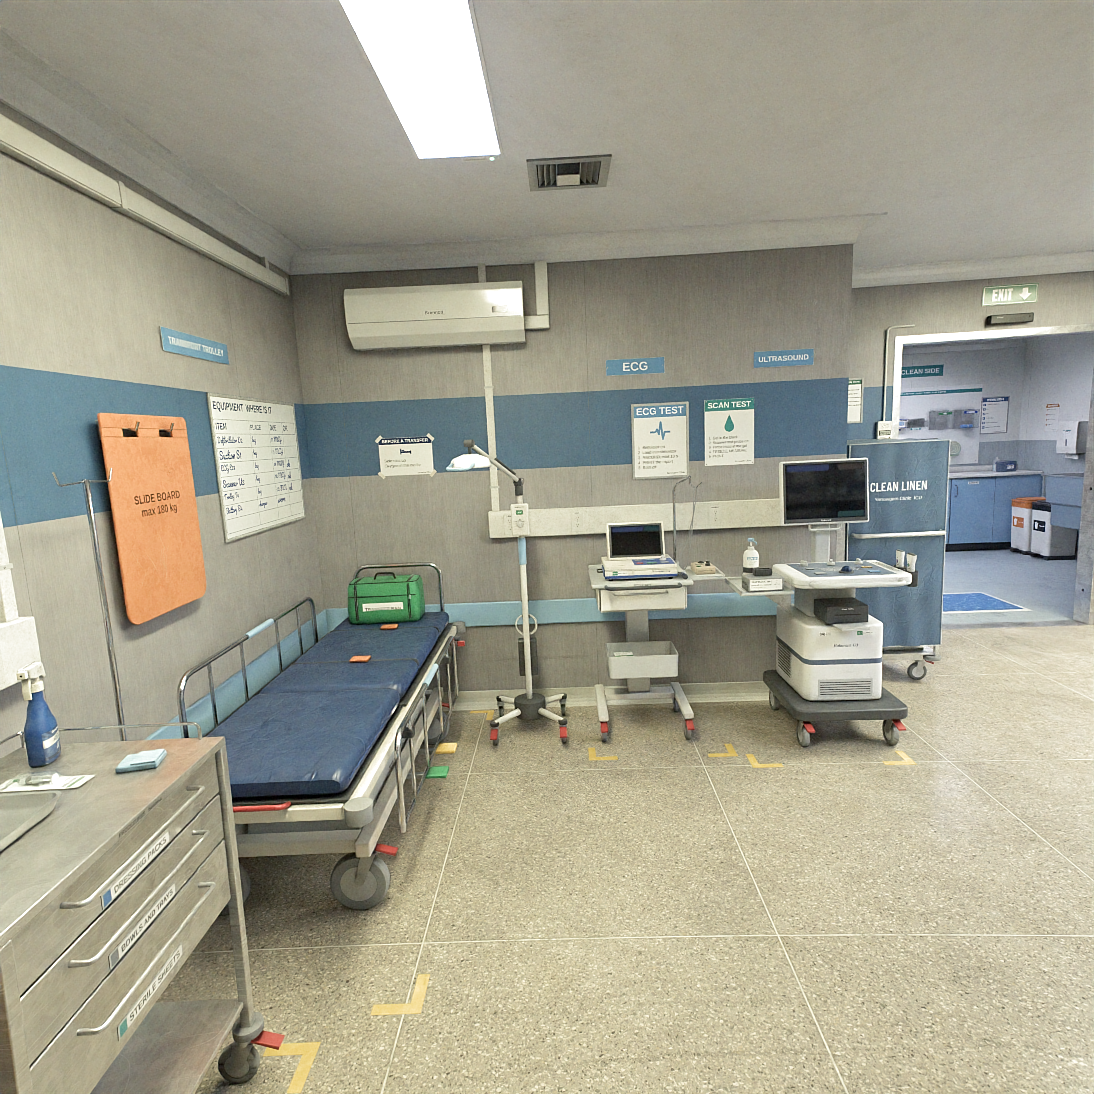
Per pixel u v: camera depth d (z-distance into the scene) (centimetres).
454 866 263.5
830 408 385.6
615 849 269.2
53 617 197.9
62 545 202.4
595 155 265.1
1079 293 491.8
